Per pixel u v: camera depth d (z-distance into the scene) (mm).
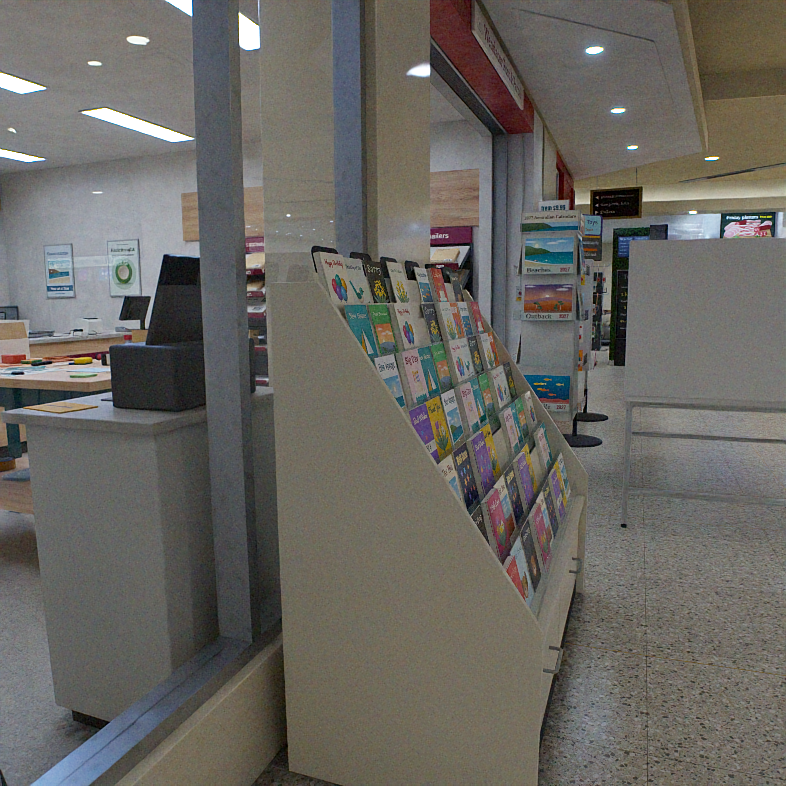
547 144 5951
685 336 3184
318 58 2193
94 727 1815
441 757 1487
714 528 3390
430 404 1619
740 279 3064
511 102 4429
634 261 3217
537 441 2352
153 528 1589
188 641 1693
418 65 2515
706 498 3268
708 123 7076
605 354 14279
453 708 1458
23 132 5884
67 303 7672
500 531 1615
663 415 6735
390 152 2276
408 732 1508
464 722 1453
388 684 1509
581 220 4160
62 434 1654
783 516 3553
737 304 3084
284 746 1745
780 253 2990
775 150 8301
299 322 1460
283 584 1573
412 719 1500
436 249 5797
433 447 1544
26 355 3496
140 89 4794
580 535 2636
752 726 1787
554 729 1805
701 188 10698
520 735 1410
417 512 1423
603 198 9509
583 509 2617
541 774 1628
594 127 5661
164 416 1599
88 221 7395
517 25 3551
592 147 6419
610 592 2666
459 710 1454
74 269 7564
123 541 1630
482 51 3501
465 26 3170
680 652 2192
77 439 1638
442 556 1416
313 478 1503
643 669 2096
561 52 3916
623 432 5893
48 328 7835
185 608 1678
